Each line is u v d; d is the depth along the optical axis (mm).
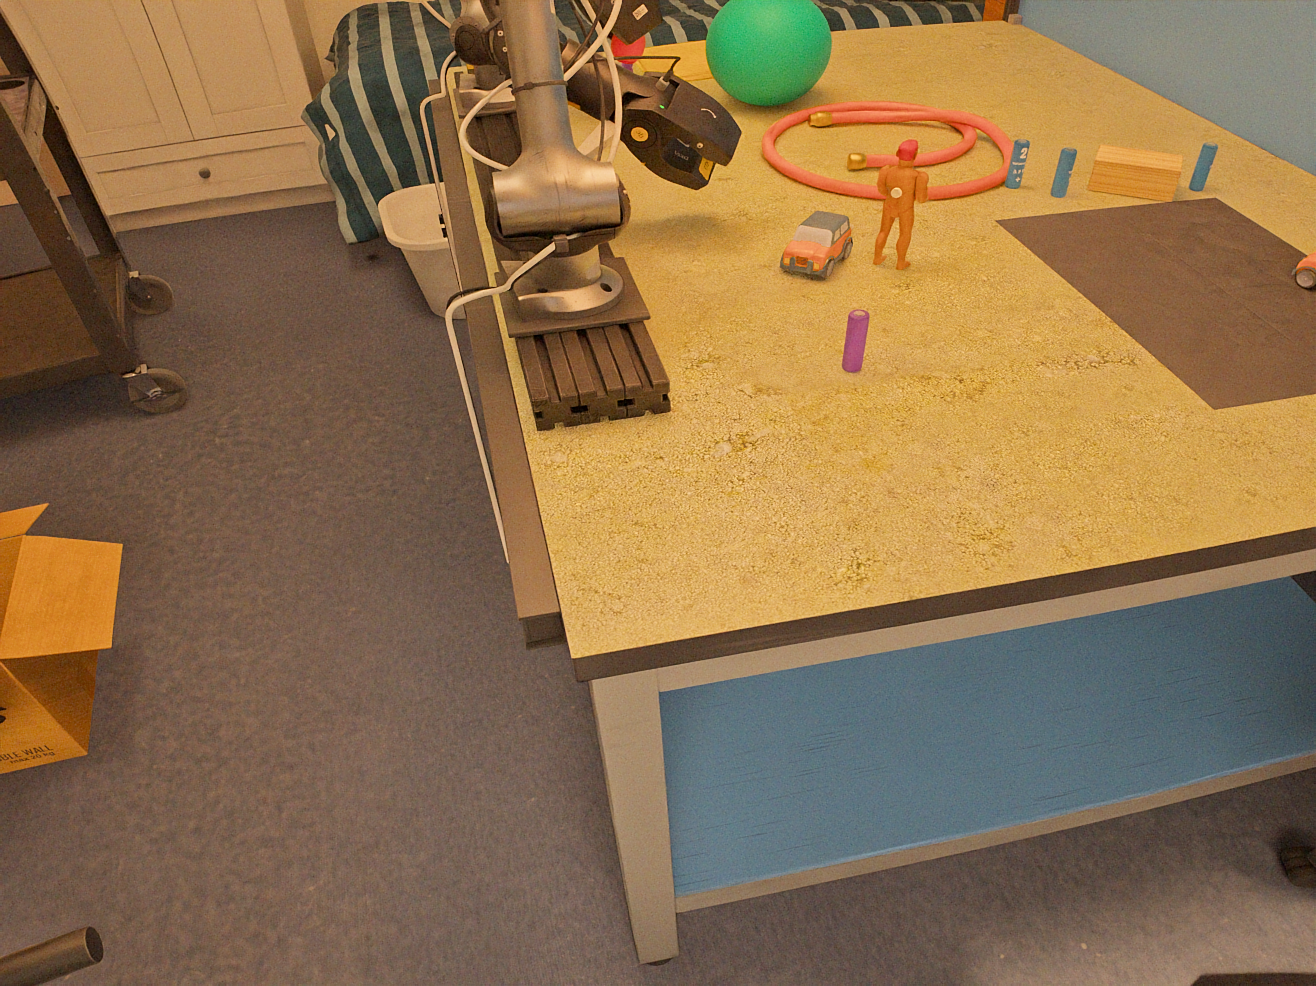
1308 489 750
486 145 1286
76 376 1980
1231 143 1300
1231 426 815
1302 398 842
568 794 1364
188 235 2840
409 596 1673
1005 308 975
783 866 1034
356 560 1747
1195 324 940
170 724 1482
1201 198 1164
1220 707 1164
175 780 1404
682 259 1085
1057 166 1149
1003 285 1011
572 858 1290
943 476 779
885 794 1095
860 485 774
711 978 1162
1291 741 1120
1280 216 1122
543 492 783
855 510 752
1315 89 1184
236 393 2180
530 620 695
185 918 1238
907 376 890
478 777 1391
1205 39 1337
